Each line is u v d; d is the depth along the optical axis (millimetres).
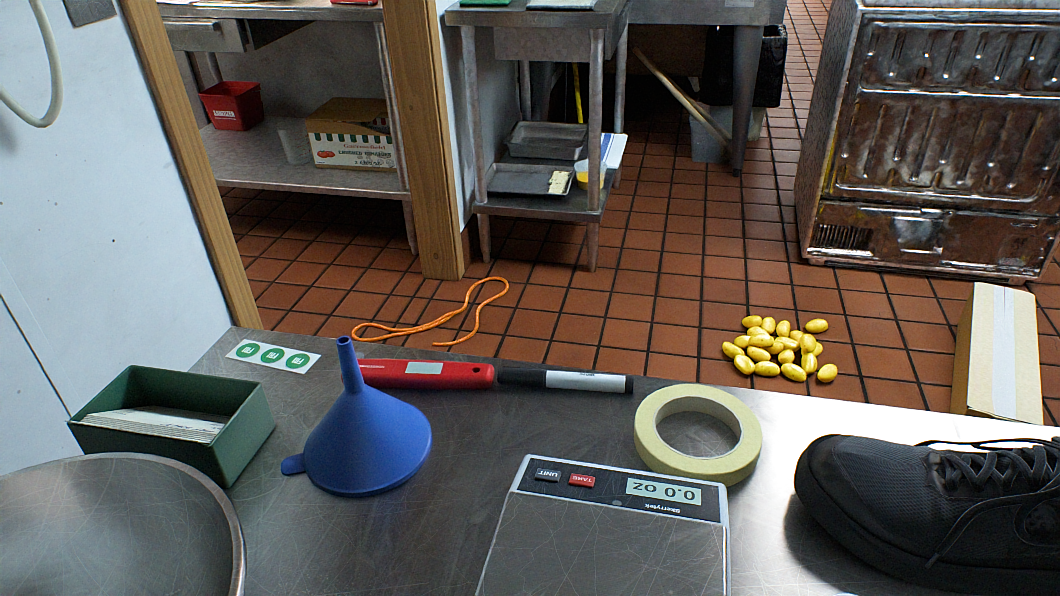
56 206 857
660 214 2818
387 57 2183
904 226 2273
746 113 2915
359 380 572
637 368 2022
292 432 642
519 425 640
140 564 500
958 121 2072
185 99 1037
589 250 2404
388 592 503
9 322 812
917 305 2240
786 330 2085
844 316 2205
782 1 2639
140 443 574
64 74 850
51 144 842
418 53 1998
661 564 460
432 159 2186
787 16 5569
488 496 573
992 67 1966
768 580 502
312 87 3093
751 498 563
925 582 492
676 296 2325
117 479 500
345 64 2995
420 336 2182
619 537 478
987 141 2077
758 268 2454
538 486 540
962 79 2001
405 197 2447
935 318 2180
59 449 897
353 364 561
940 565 483
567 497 527
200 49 2267
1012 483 471
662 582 449
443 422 646
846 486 510
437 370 682
